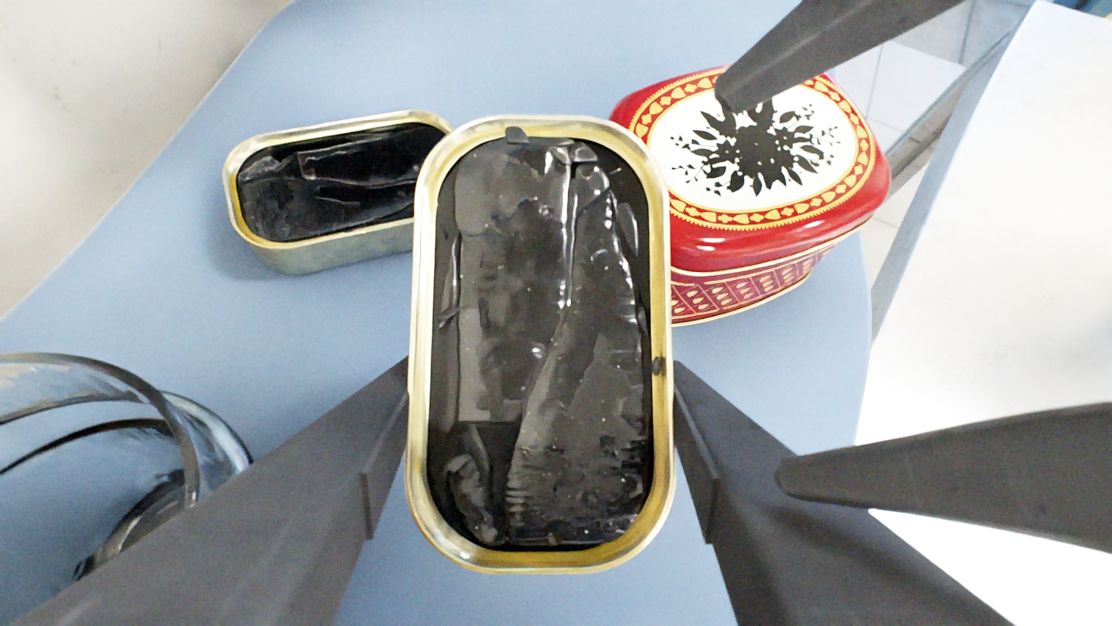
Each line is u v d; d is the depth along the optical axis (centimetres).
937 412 44.0
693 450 12.3
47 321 26.5
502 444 14.0
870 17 11.5
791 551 8.9
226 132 31.0
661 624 25.4
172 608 7.6
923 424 43.5
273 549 8.6
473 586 24.9
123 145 31.4
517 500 13.8
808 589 8.2
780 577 8.5
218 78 35.8
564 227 14.9
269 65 32.8
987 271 49.3
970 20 181.1
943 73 172.2
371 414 12.5
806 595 8.1
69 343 26.2
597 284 14.6
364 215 27.6
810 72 12.5
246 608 7.6
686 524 27.1
